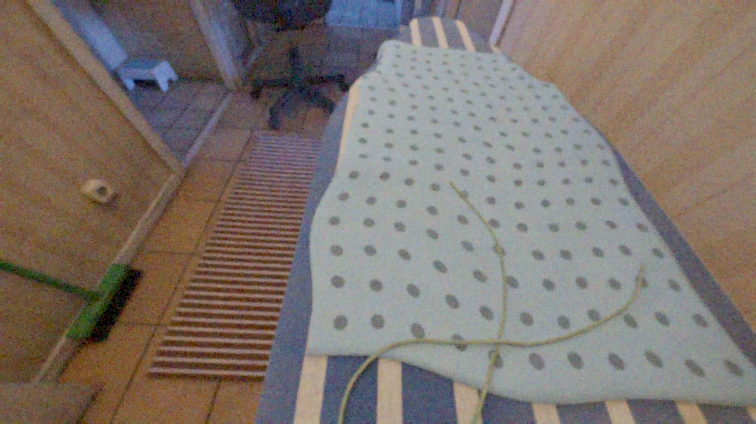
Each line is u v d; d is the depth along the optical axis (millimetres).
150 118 1633
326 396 156
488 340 174
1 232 697
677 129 292
